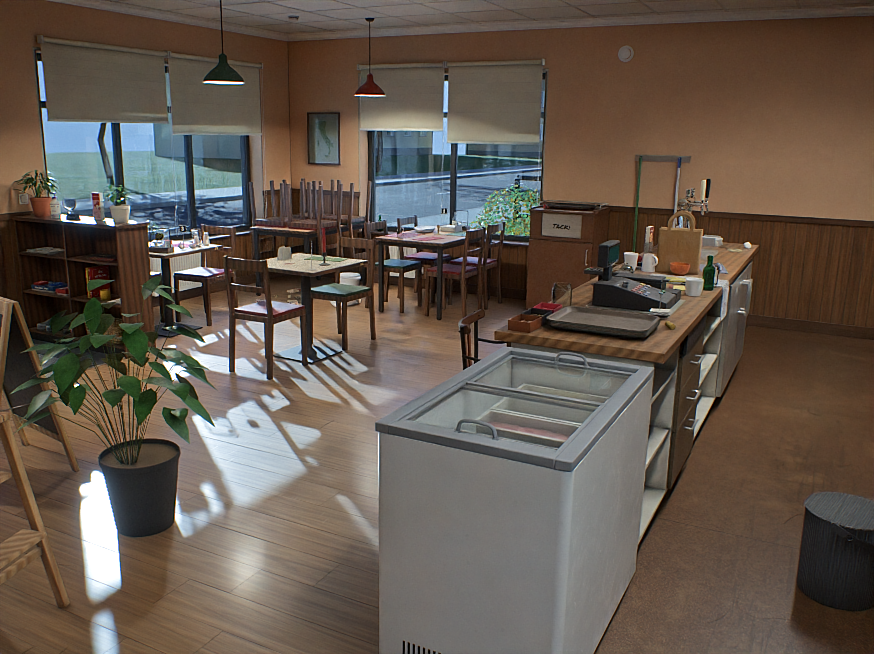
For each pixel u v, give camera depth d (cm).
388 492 235.8
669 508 372.7
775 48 686.2
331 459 423.5
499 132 815.9
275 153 922.3
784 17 676.7
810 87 679.9
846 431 474.5
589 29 756.4
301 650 265.9
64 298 624.0
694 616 287.9
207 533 342.8
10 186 631.6
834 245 696.2
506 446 216.0
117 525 340.1
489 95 813.0
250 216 920.8
